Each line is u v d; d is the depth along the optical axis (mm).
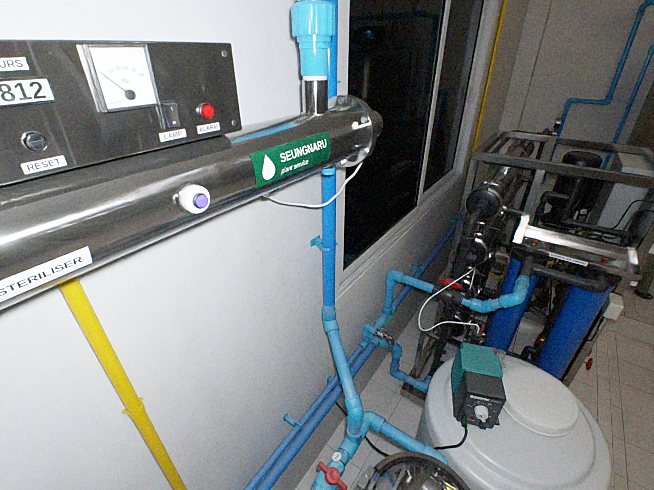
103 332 432
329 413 1334
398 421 1499
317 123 477
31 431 410
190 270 548
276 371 881
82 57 224
